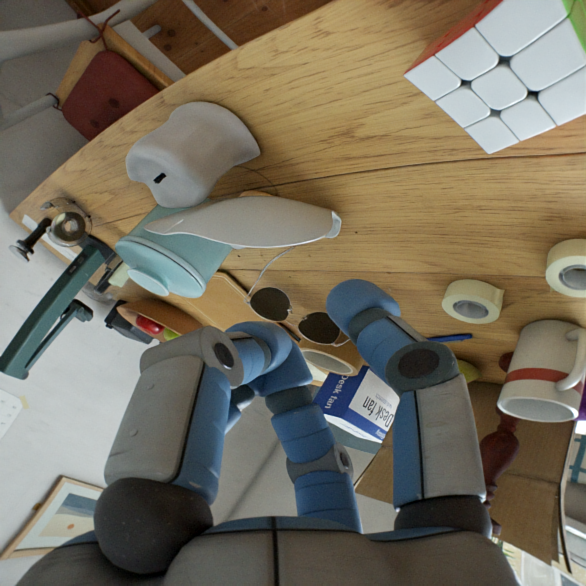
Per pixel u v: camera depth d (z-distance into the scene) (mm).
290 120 251
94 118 725
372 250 355
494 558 55
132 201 468
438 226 287
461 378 104
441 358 107
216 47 931
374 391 673
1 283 870
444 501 70
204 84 245
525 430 423
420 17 145
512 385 302
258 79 225
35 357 654
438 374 103
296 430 145
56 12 876
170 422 73
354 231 341
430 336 461
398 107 205
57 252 925
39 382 955
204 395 86
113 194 471
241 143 273
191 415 78
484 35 103
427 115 201
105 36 525
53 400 984
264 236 223
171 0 819
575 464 907
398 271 367
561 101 110
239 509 1507
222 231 227
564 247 227
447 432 86
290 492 1470
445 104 138
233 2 770
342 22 162
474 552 55
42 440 943
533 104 117
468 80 130
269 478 1573
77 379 1047
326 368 613
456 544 57
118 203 490
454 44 110
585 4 103
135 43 564
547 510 339
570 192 195
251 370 122
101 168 420
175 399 79
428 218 284
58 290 643
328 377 694
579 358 249
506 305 335
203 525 58
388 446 530
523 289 302
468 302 326
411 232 308
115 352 1144
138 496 55
